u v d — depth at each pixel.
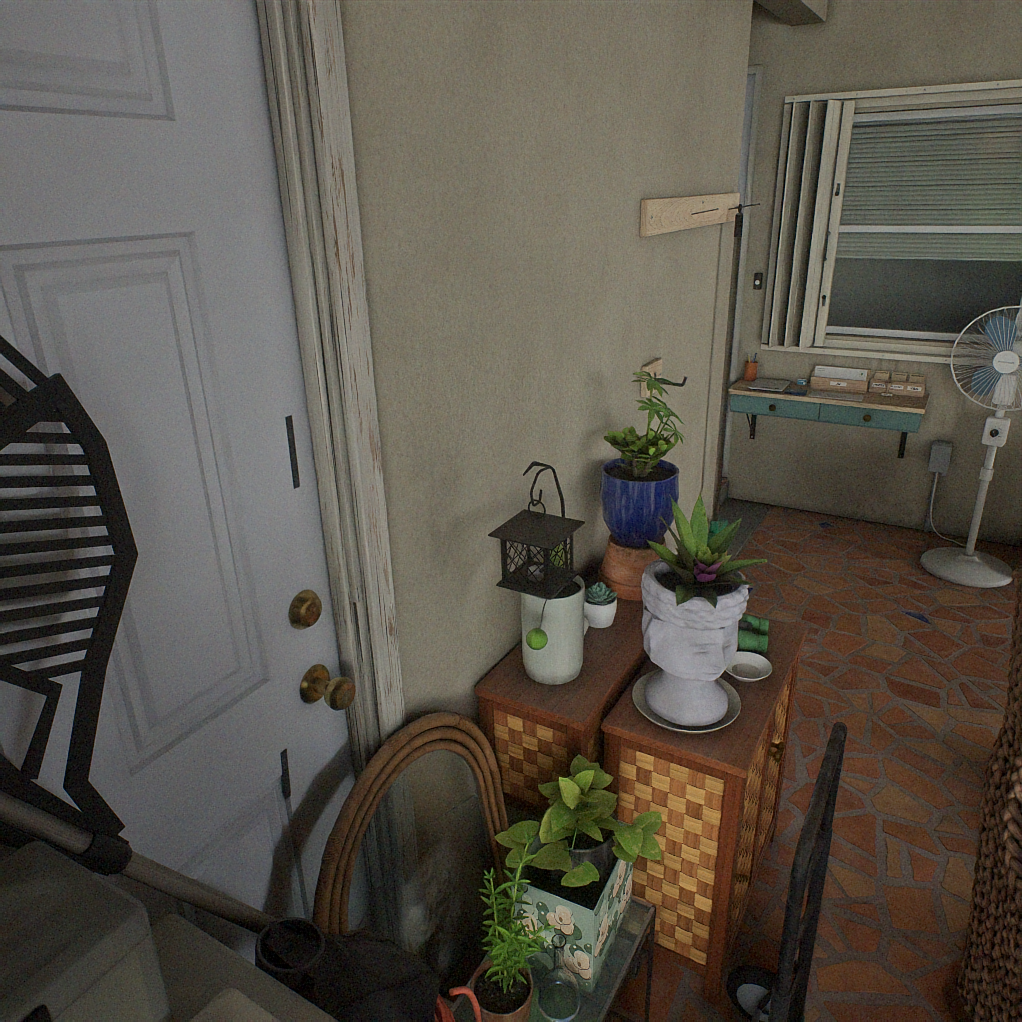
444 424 1.402
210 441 1.024
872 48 3.413
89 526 0.814
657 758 1.567
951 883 1.998
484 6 1.293
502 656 1.763
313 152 1.027
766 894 1.980
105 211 0.847
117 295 0.876
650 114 1.961
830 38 3.477
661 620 1.501
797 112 3.482
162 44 0.871
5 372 0.734
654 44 1.909
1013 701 1.434
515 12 1.373
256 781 1.204
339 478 1.193
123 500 0.926
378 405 1.232
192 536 1.022
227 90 0.952
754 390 3.913
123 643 0.965
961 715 2.617
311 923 0.897
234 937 1.223
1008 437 3.659
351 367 1.130
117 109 0.846
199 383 0.994
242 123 0.979
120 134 0.847
